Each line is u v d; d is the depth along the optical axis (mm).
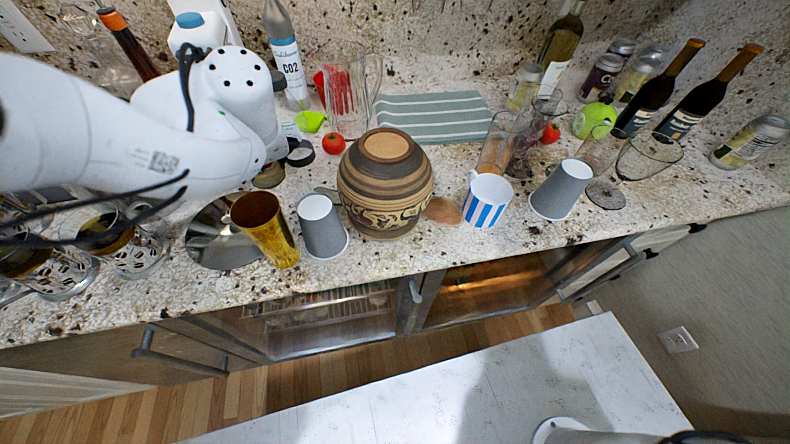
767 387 749
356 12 700
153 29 648
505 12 768
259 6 652
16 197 530
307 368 1250
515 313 1401
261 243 434
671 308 956
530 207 614
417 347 1305
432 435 457
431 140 722
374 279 527
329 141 660
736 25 687
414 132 742
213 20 523
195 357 864
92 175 210
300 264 529
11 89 158
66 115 179
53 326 460
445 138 727
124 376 881
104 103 199
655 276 992
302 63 772
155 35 658
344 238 540
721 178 672
